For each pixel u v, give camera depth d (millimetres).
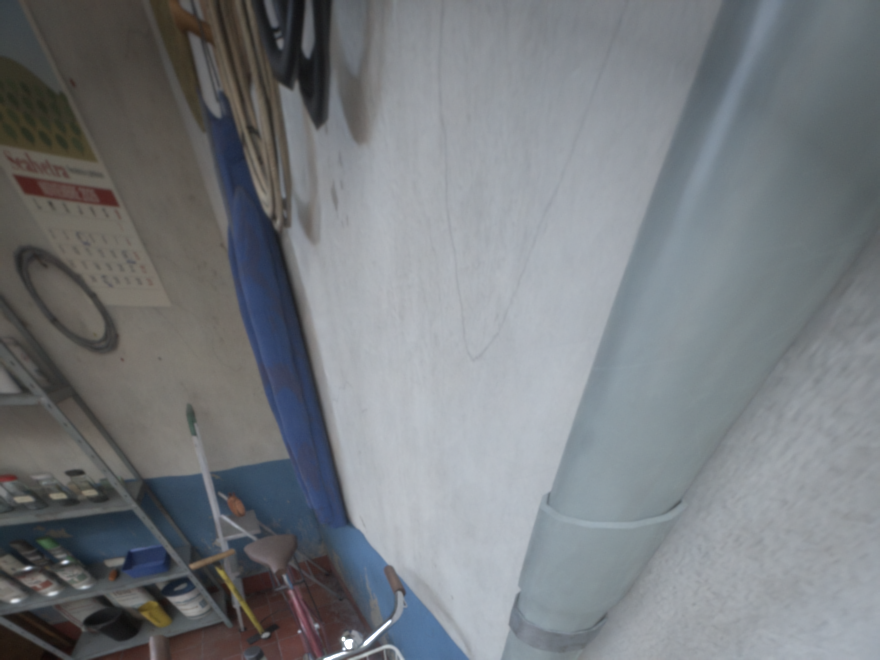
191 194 1389
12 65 1199
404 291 432
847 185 116
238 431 1825
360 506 1008
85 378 1540
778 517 196
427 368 436
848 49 106
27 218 1317
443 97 312
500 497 387
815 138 112
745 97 115
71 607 1953
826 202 117
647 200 209
